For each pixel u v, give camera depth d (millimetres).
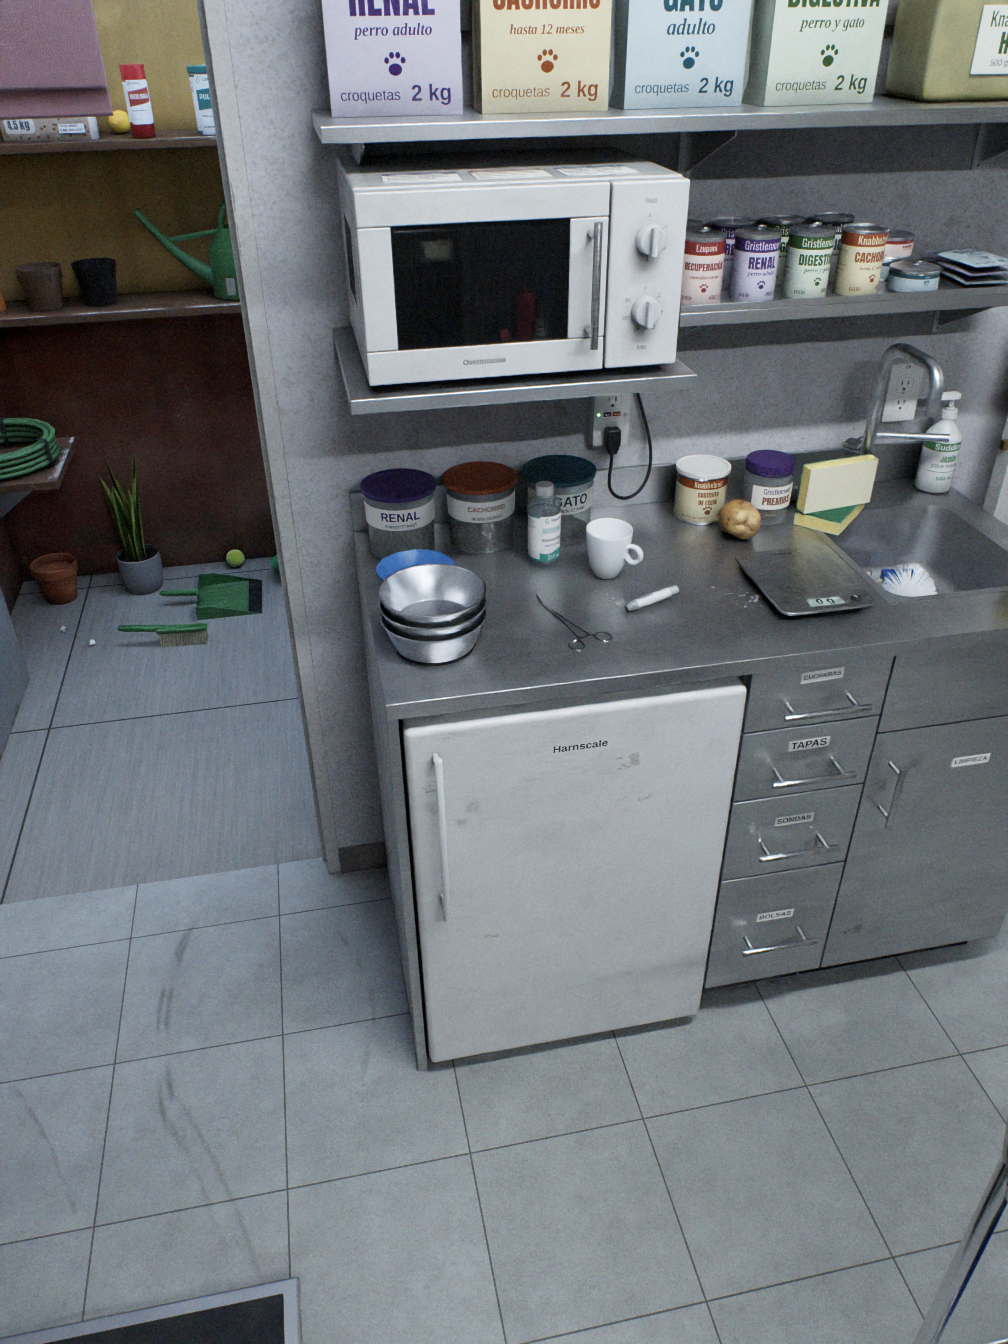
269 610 3505
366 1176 1823
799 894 1936
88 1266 1695
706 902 1869
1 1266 1696
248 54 1525
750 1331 1604
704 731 1640
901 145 1792
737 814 1783
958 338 2019
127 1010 2127
